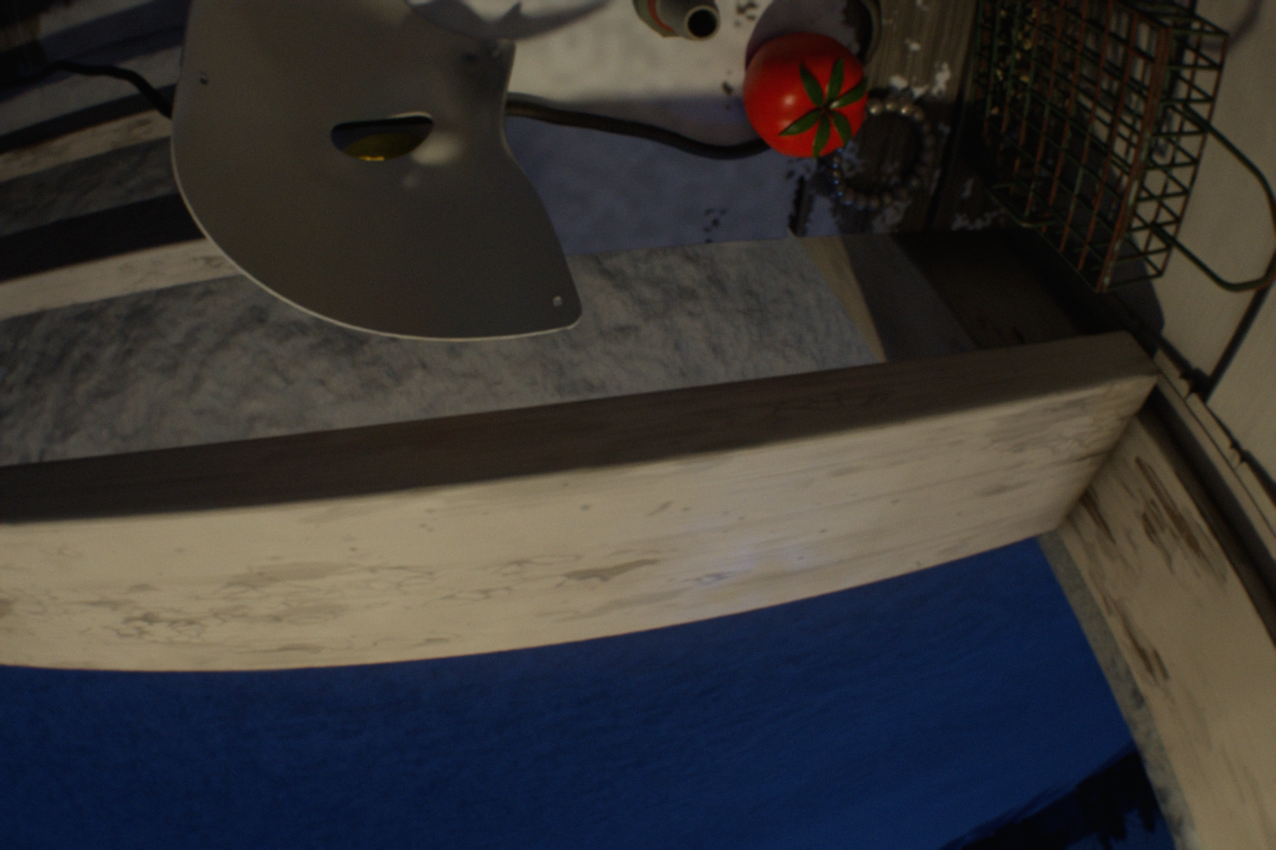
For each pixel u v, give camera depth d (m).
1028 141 0.363
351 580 0.295
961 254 0.424
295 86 0.244
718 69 0.315
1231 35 0.224
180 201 0.528
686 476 0.282
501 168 0.270
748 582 0.352
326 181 0.250
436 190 0.268
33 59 0.840
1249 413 0.259
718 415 0.289
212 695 1.637
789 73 0.281
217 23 0.207
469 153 0.269
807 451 0.286
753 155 0.343
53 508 0.247
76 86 0.862
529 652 1.604
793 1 0.295
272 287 0.215
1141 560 0.322
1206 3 0.232
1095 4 0.316
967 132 0.351
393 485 0.264
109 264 0.478
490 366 0.855
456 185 0.269
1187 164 0.231
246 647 0.325
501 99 0.272
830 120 0.286
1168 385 0.317
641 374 0.880
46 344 0.751
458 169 0.268
